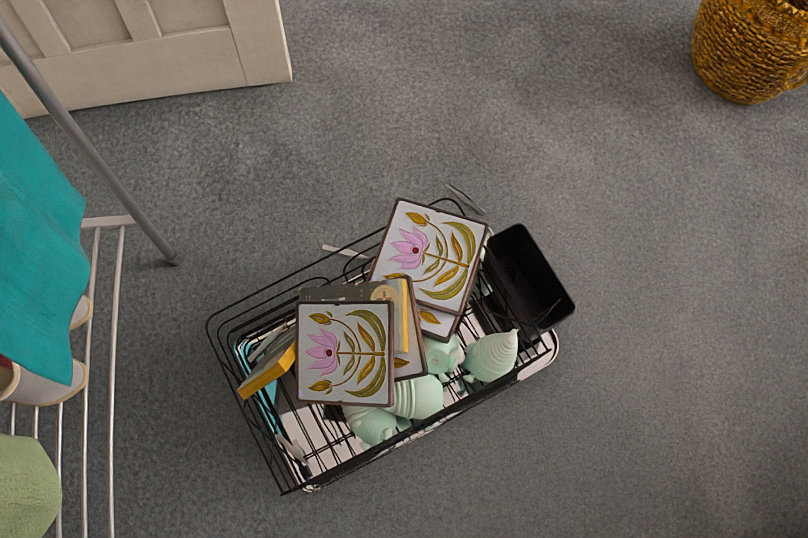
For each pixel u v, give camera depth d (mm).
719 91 1424
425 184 1331
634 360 1209
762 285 1276
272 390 1162
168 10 1143
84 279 787
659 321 1239
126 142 1347
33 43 1143
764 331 1237
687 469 1131
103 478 1085
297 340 1013
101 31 1158
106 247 1255
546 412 1168
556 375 1194
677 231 1314
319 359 999
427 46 1464
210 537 1060
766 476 1125
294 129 1369
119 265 1029
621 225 1314
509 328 1203
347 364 984
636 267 1280
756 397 1185
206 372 1172
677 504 1106
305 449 1125
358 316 987
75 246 785
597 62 1469
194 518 1071
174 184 1312
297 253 1266
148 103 1386
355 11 1498
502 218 1309
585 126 1400
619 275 1273
